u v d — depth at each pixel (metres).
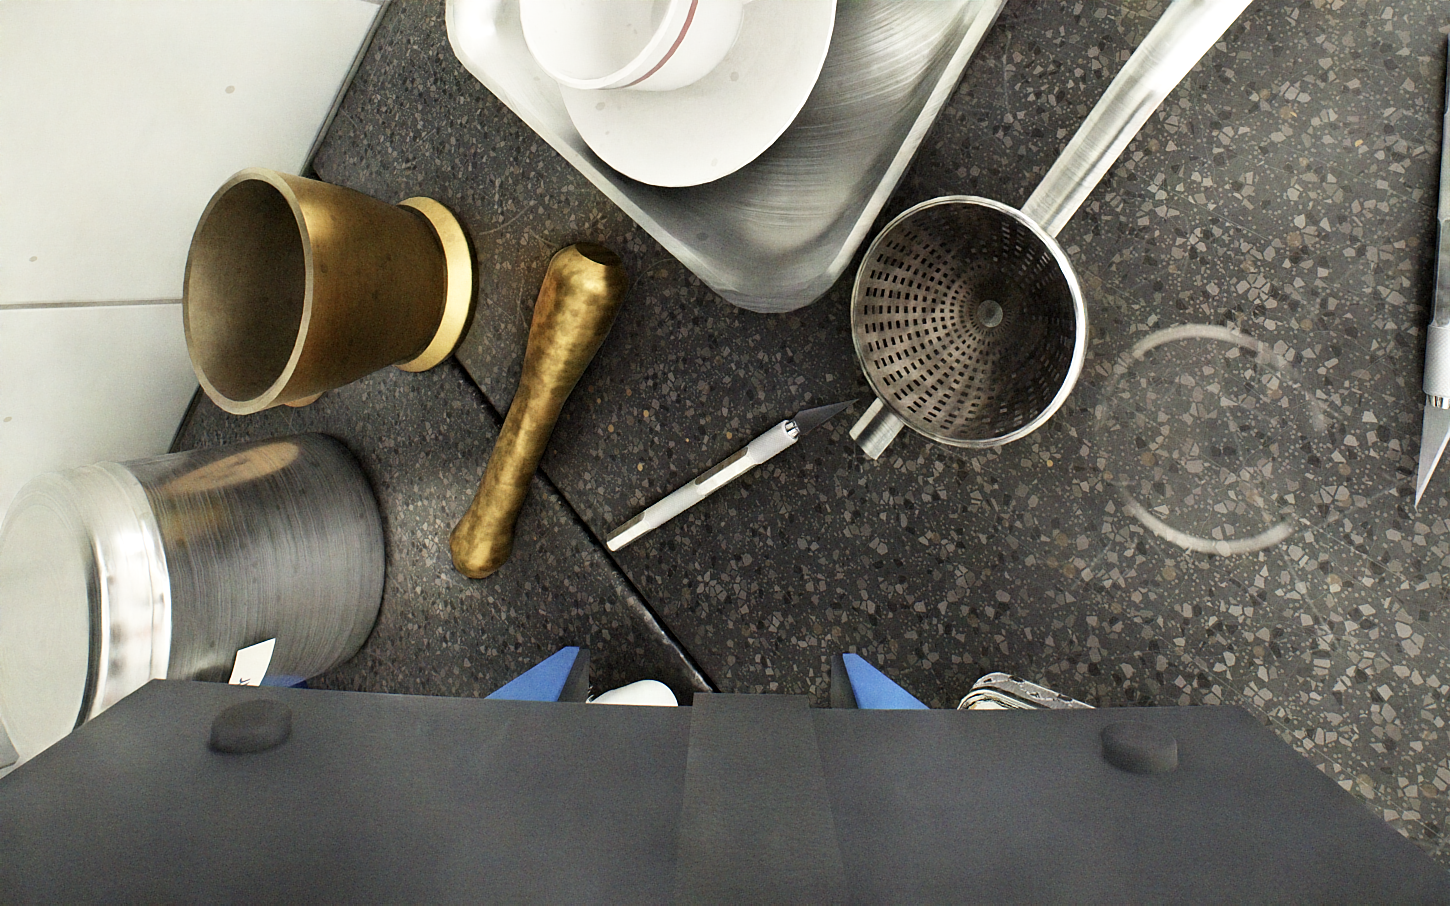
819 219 0.345
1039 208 0.276
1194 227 0.280
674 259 0.378
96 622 0.334
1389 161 0.256
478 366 0.426
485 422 0.419
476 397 0.425
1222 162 0.279
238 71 0.461
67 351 0.468
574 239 0.407
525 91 0.414
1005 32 0.320
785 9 0.354
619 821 0.062
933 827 0.063
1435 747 0.228
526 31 0.338
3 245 0.417
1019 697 0.271
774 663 0.328
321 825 0.060
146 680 0.342
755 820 0.061
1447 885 0.055
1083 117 0.302
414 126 0.475
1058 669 0.279
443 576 0.419
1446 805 0.225
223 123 0.470
